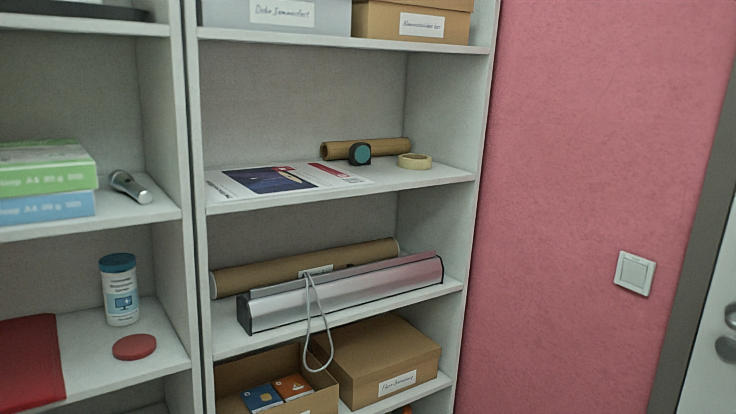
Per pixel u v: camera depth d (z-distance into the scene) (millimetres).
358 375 1502
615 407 1246
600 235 1223
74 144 1099
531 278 1417
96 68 1204
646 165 1110
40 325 1228
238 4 1013
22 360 1091
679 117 1041
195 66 975
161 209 1031
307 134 1564
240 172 1361
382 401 1580
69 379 1056
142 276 1399
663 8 1041
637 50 1096
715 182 990
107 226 964
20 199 896
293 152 1554
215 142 1411
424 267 1536
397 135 1759
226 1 999
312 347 1804
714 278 1016
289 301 1292
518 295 1464
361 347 1646
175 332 1248
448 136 1573
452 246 1620
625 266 1170
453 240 1613
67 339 1196
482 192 1534
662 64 1056
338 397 1477
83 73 1192
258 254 1582
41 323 1236
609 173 1184
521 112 1375
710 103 991
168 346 1188
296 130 1539
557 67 1265
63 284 1292
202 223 1067
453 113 1542
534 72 1324
